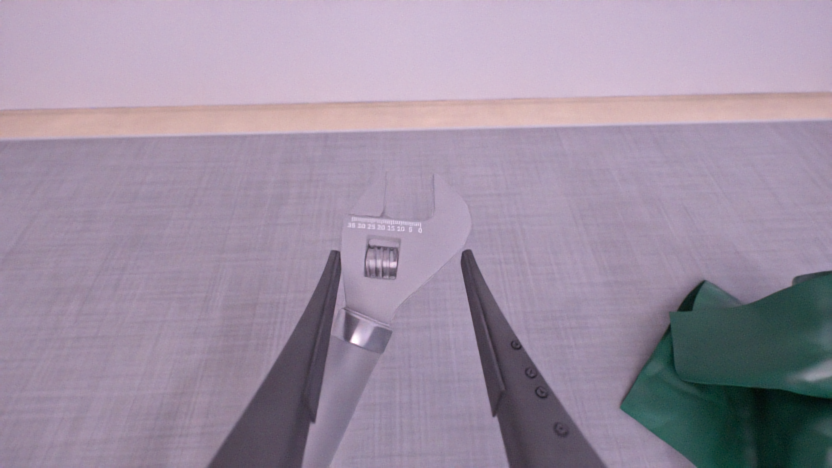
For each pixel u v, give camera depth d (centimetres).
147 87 33.0
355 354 13.4
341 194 28.9
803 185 29.7
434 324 23.1
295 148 31.7
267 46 30.1
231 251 26.0
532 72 33.3
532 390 9.7
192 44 29.7
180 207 28.1
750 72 34.3
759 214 28.0
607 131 33.1
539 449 8.4
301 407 9.3
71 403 20.5
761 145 32.2
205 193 28.9
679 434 19.2
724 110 35.1
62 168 30.3
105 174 29.9
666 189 29.4
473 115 34.5
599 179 29.9
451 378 21.3
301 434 9.1
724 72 34.2
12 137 32.3
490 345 11.0
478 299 12.9
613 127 33.4
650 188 29.4
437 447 19.4
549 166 30.7
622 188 29.4
